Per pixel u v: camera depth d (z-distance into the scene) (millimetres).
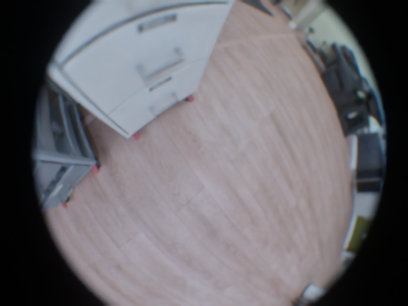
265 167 748
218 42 796
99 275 337
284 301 669
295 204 804
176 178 586
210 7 171
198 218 587
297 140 894
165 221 538
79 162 289
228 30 862
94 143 476
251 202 686
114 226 451
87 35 75
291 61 1110
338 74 1078
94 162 386
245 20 992
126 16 98
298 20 1291
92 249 370
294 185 819
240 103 757
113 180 489
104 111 231
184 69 344
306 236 826
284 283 693
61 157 194
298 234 790
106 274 359
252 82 822
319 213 925
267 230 697
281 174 786
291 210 784
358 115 1115
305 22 1366
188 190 594
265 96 840
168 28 172
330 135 1191
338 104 1371
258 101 808
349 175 1462
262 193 717
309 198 875
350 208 1469
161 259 493
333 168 1129
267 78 886
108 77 169
